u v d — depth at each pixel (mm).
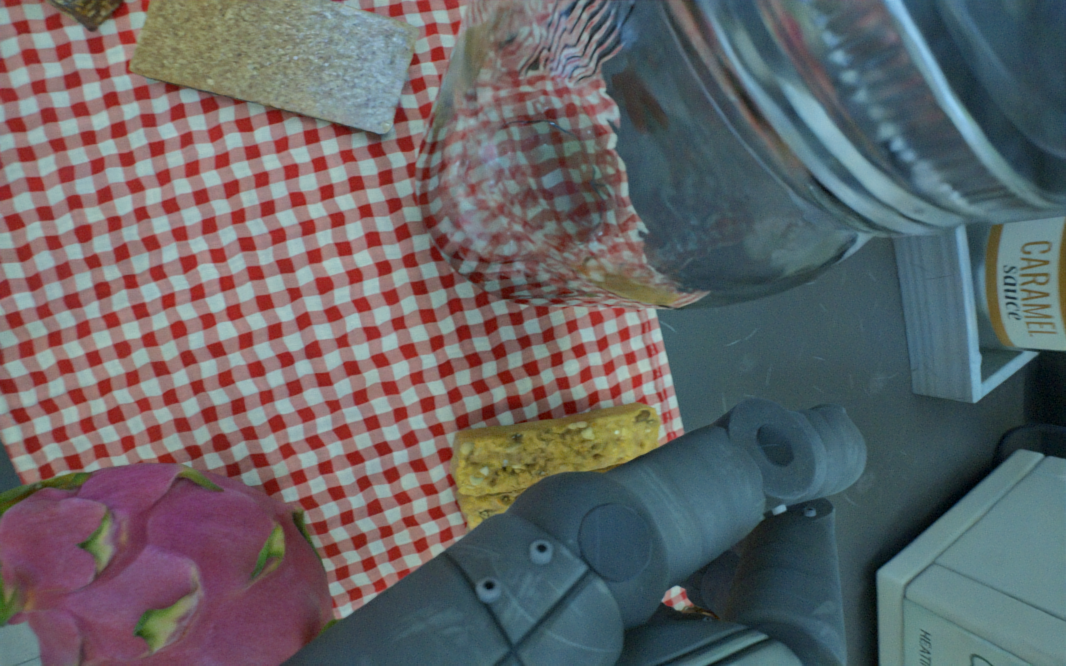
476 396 205
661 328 233
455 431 203
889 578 280
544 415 215
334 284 185
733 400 251
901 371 299
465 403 204
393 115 177
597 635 56
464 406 204
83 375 156
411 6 184
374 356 191
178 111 160
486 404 207
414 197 191
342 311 186
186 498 117
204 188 166
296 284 180
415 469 199
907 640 271
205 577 109
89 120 150
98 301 156
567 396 218
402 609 54
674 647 59
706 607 141
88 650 92
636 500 72
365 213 186
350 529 192
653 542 68
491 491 194
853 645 311
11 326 146
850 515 293
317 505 188
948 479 333
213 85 155
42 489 96
